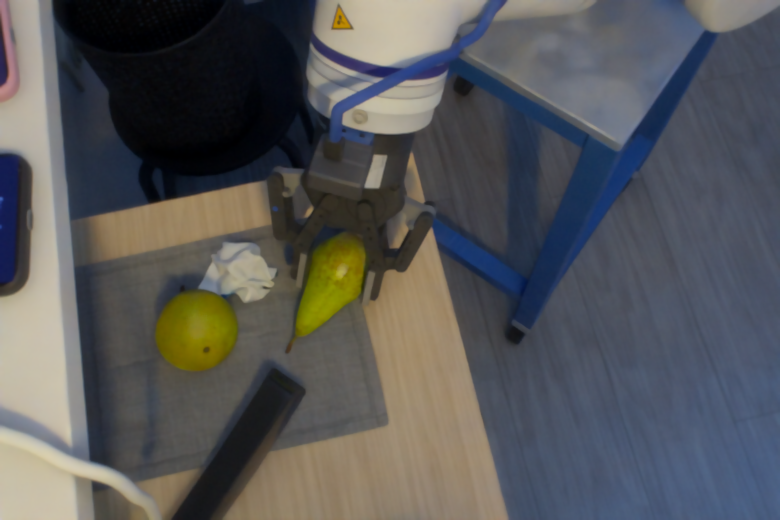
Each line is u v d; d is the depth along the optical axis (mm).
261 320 734
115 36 1124
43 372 363
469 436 693
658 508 1410
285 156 1679
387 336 727
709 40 1171
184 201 781
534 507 1415
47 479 346
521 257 1586
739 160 1652
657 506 1411
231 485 662
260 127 1187
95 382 717
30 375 362
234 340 692
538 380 1497
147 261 758
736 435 1452
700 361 1503
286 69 1222
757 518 1400
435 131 1693
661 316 1536
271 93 1208
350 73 542
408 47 530
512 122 1696
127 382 716
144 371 719
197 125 1085
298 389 680
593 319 1537
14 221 379
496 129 1691
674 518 1403
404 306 737
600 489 1424
